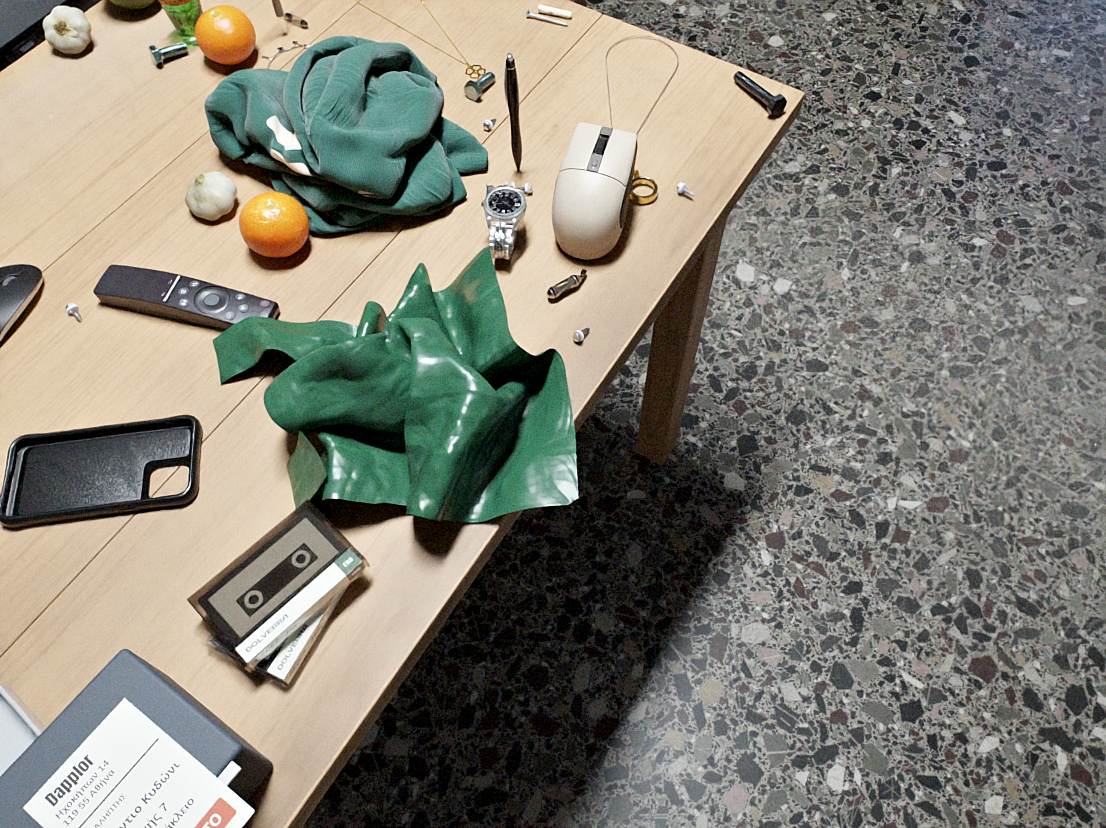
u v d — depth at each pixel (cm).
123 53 100.3
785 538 153.6
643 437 156.1
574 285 82.3
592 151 80.8
